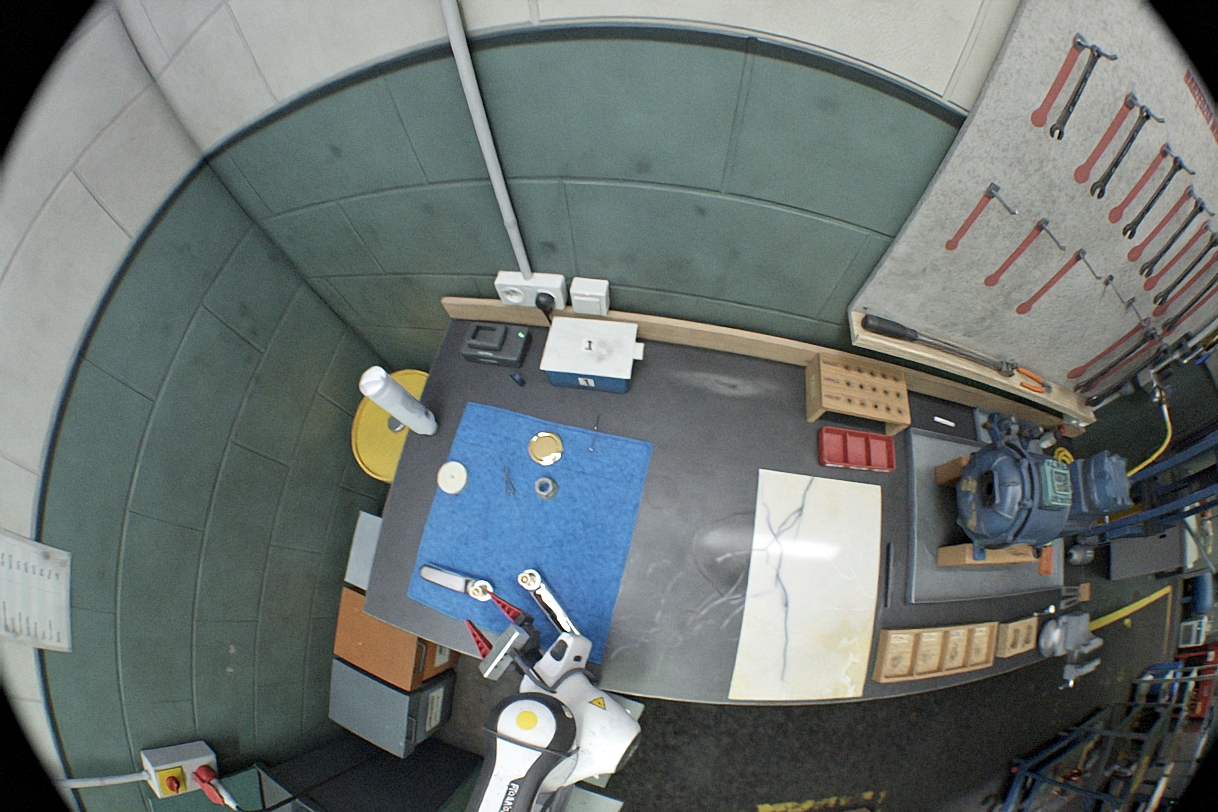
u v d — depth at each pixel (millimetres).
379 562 681
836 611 625
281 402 817
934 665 548
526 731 301
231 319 595
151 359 379
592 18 271
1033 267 360
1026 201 276
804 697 565
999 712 1016
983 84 187
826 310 671
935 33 167
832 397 708
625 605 655
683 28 272
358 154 455
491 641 629
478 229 633
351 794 608
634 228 591
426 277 786
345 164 472
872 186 400
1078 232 251
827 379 723
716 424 779
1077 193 205
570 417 791
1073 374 506
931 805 870
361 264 751
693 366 829
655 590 664
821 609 629
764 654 605
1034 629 510
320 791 544
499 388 820
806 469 739
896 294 552
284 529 848
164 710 264
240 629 620
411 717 903
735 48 283
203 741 339
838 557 665
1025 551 534
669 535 701
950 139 280
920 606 614
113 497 283
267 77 259
